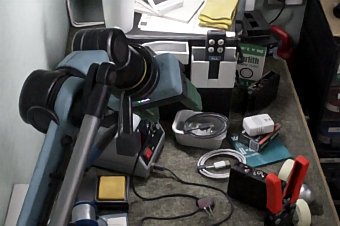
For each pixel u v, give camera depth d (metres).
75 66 0.558
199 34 1.218
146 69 0.675
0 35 0.864
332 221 1.134
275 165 1.251
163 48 1.218
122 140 0.656
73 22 1.649
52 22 1.354
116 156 1.181
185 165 1.241
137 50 0.687
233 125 1.351
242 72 1.439
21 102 0.529
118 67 0.613
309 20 2.017
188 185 1.195
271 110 1.400
